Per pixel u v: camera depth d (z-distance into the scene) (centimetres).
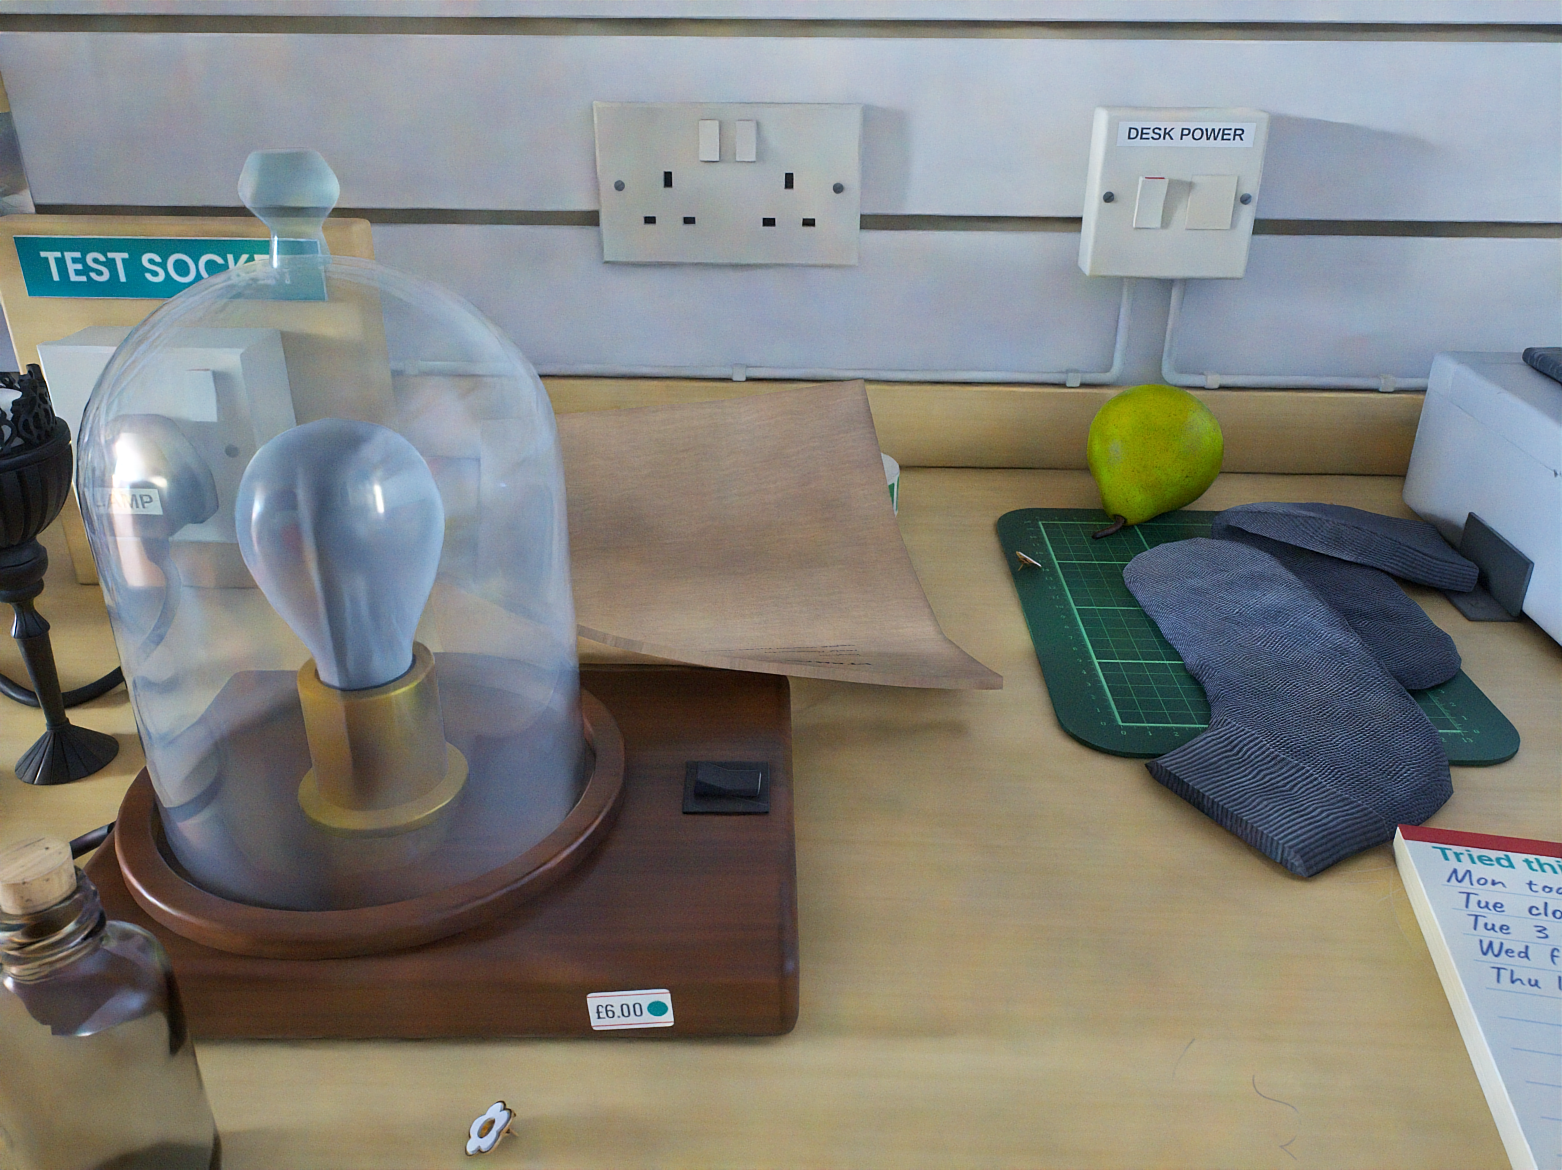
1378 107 66.0
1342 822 41.5
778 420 66.7
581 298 72.2
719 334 72.8
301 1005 32.7
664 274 71.4
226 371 50.0
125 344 50.2
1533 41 65.4
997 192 68.7
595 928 33.6
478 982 32.4
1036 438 73.1
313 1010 32.8
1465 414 61.6
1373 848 41.7
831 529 62.4
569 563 60.7
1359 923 38.3
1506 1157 30.7
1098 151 65.1
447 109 68.0
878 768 45.8
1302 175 67.6
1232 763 44.5
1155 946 37.4
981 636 55.1
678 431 66.6
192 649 53.6
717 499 64.1
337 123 68.6
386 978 32.4
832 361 73.2
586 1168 30.3
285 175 69.9
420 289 72.4
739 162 67.7
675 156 67.7
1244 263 66.9
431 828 37.5
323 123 68.6
